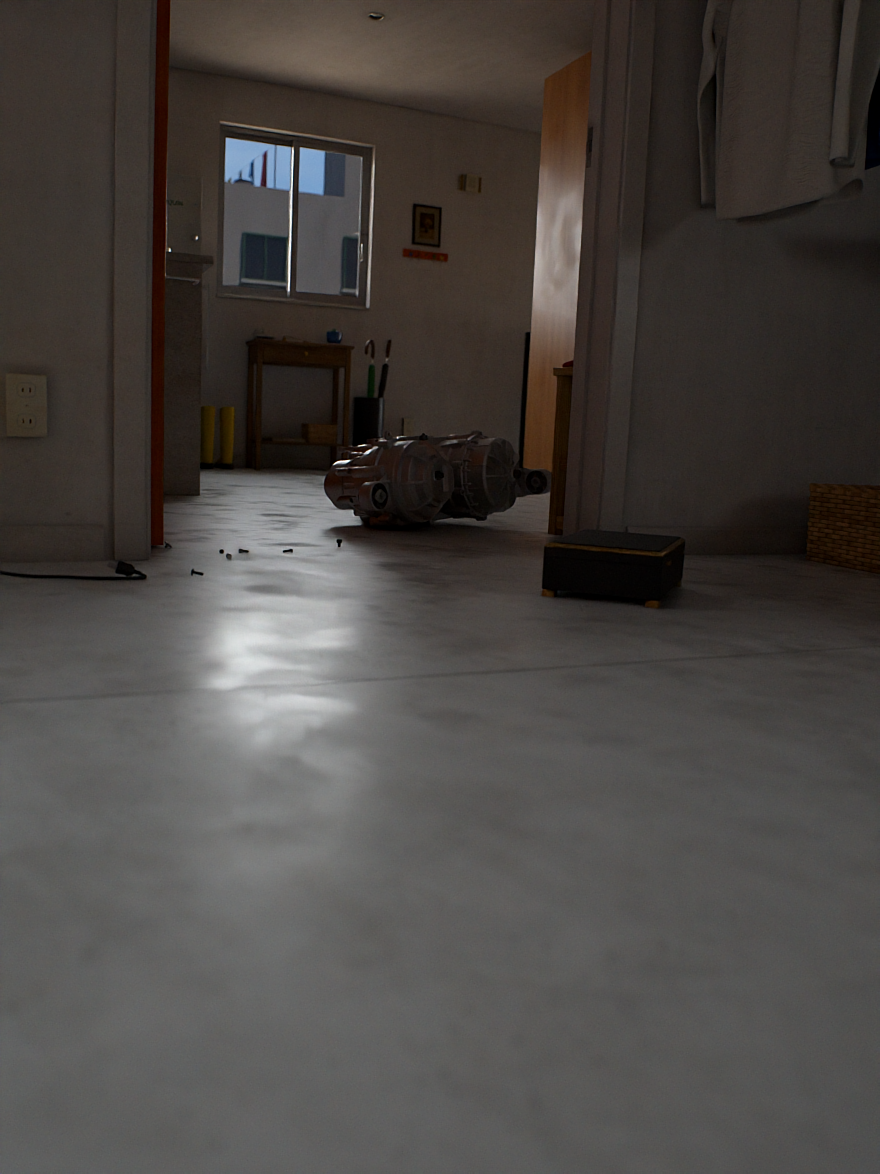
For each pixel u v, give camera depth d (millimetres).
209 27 4956
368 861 633
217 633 1295
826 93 1883
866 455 2676
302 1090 407
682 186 2295
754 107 2058
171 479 3630
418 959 517
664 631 1450
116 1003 462
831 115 1888
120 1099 394
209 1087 406
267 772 787
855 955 536
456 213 6395
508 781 792
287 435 6195
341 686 1060
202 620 1375
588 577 1681
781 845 685
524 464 5375
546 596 1715
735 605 1715
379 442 2683
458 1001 479
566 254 4903
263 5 4667
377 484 2568
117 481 1884
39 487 1840
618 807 746
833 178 1919
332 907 569
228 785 754
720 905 592
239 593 1606
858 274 2559
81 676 1048
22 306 1775
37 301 1784
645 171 2234
